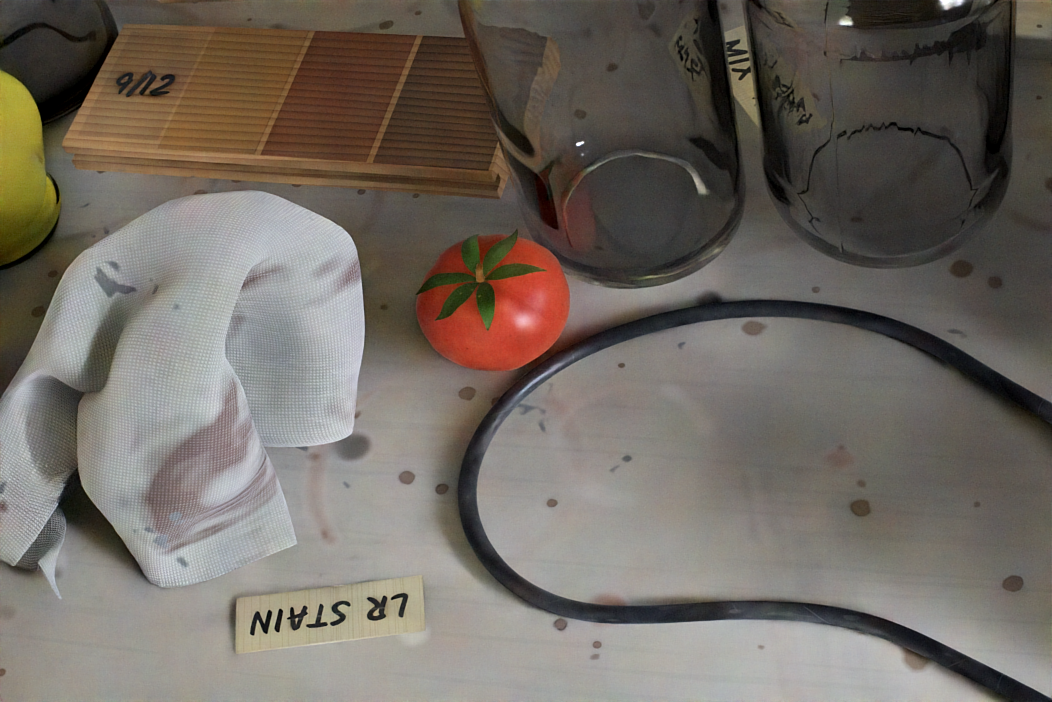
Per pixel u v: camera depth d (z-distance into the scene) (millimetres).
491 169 758
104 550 703
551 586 663
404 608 666
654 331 716
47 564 684
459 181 773
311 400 685
